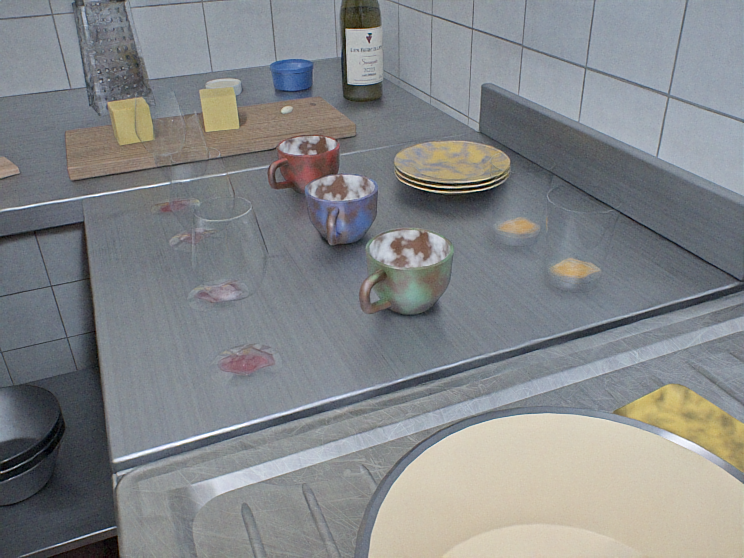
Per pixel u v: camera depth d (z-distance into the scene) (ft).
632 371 1.976
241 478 1.648
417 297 2.120
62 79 4.719
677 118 2.541
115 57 4.134
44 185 3.255
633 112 2.745
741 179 2.338
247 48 5.093
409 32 4.471
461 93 4.006
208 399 1.883
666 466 1.310
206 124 3.635
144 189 3.181
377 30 4.118
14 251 5.133
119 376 1.981
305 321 2.201
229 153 3.517
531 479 1.429
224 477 1.641
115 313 2.271
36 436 4.741
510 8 3.372
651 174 2.617
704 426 1.759
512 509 1.459
